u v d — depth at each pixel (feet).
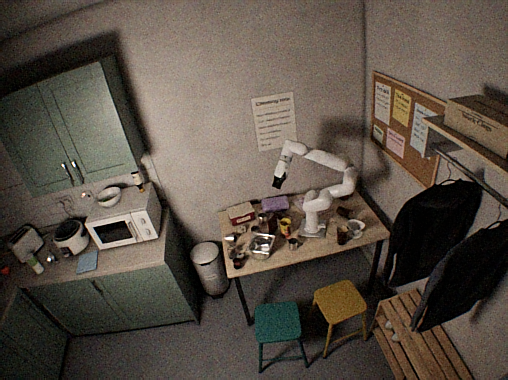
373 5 5.210
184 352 7.186
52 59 5.145
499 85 2.970
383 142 6.494
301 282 8.587
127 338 7.680
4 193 6.568
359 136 7.465
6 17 2.828
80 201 7.155
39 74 5.244
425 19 3.936
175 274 6.761
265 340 5.727
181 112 6.384
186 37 5.489
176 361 6.981
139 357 7.147
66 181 5.680
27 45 4.839
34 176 5.487
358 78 6.546
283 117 6.840
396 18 4.663
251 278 9.010
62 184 5.699
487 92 3.215
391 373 5.832
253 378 6.387
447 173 4.531
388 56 5.355
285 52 5.982
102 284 6.393
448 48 3.684
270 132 7.009
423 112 4.757
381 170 6.960
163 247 6.368
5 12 2.556
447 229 4.086
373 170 7.391
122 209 6.255
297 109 6.788
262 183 7.811
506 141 2.435
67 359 7.136
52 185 5.664
